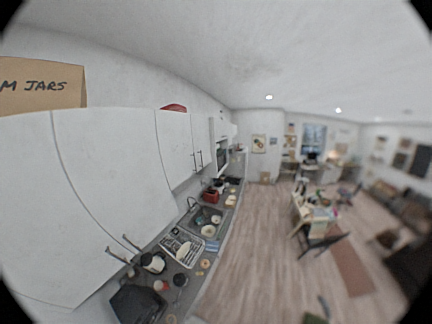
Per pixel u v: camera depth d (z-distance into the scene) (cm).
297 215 115.2
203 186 146.0
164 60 44.6
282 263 56.0
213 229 90.5
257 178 303.9
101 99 21.1
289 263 51.4
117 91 28.5
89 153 11.7
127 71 28.6
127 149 25.2
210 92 135.7
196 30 23.4
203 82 99.0
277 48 31.6
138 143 29.8
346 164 126.9
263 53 41.2
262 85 101.4
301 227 79.2
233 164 198.2
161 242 56.2
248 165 306.2
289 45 24.6
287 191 221.9
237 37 29.6
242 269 65.1
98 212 11.7
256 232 126.7
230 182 174.6
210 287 42.9
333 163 162.5
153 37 20.0
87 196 9.7
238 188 153.1
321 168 181.8
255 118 251.4
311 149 237.0
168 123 44.4
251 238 116.5
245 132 279.0
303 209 86.2
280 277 38.0
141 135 30.7
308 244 49.5
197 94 113.0
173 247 53.1
